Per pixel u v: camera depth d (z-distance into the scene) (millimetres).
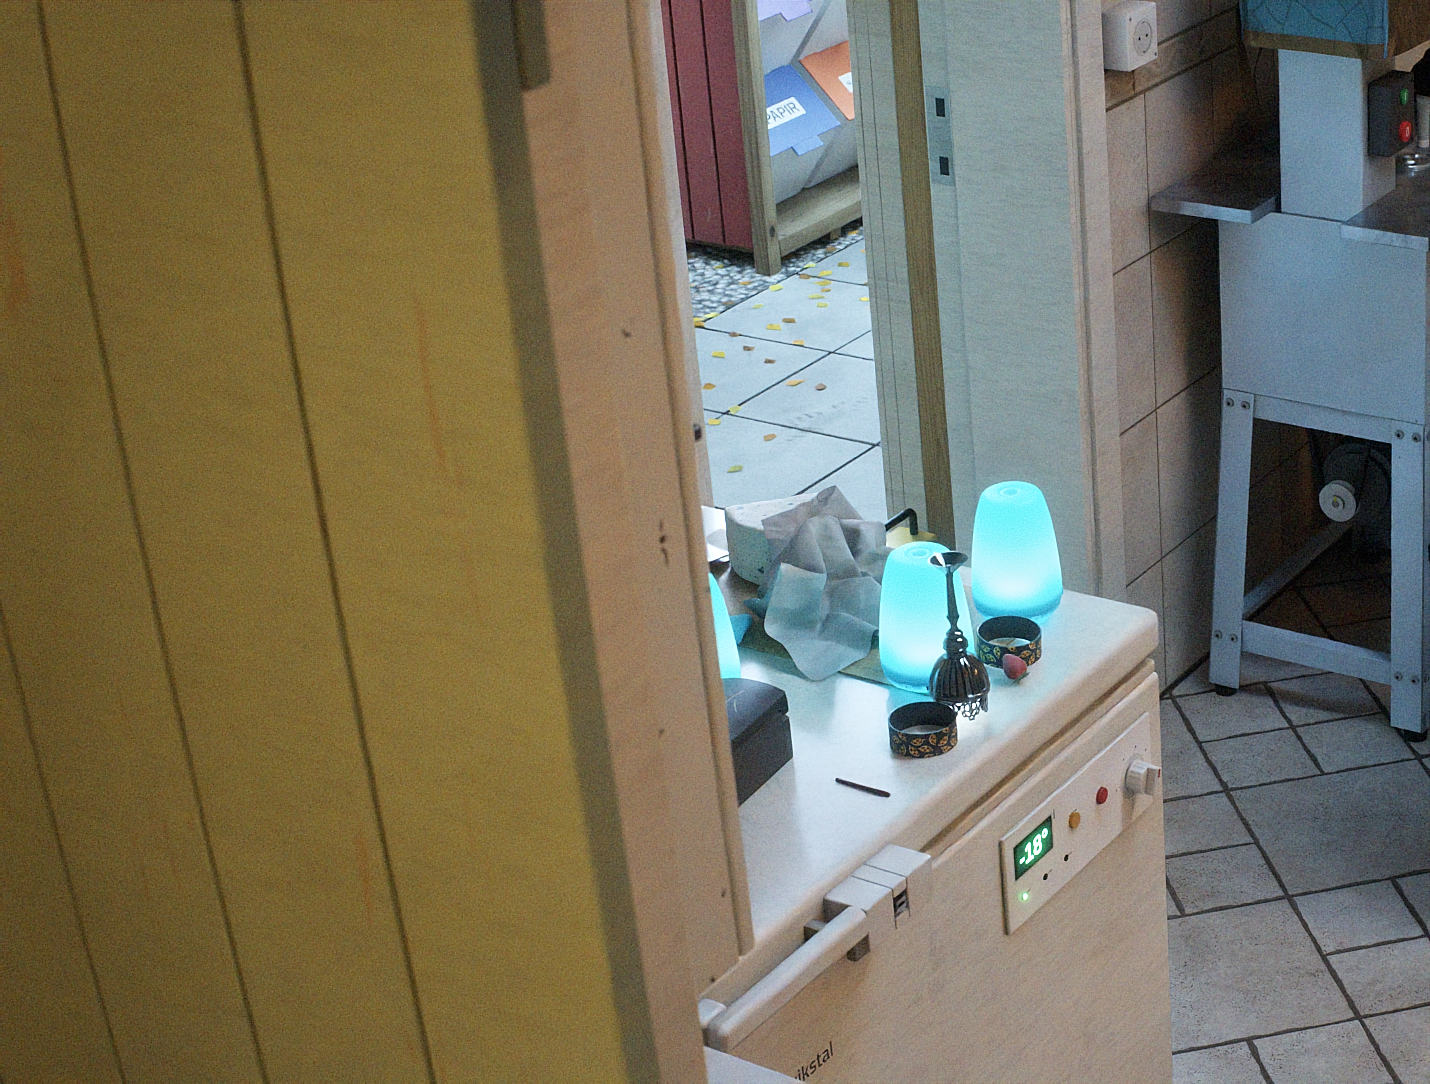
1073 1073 2764
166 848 1136
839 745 2491
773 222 6228
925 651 2536
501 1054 1063
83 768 1146
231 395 981
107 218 979
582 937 1002
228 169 930
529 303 892
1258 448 4487
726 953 1401
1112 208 3904
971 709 2506
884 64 4305
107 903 1183
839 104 6471
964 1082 2565
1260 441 4488
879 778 2433
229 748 1077
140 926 1176
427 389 921
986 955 2554
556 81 1060
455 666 975
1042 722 2551
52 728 1147
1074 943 2708
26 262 1018
